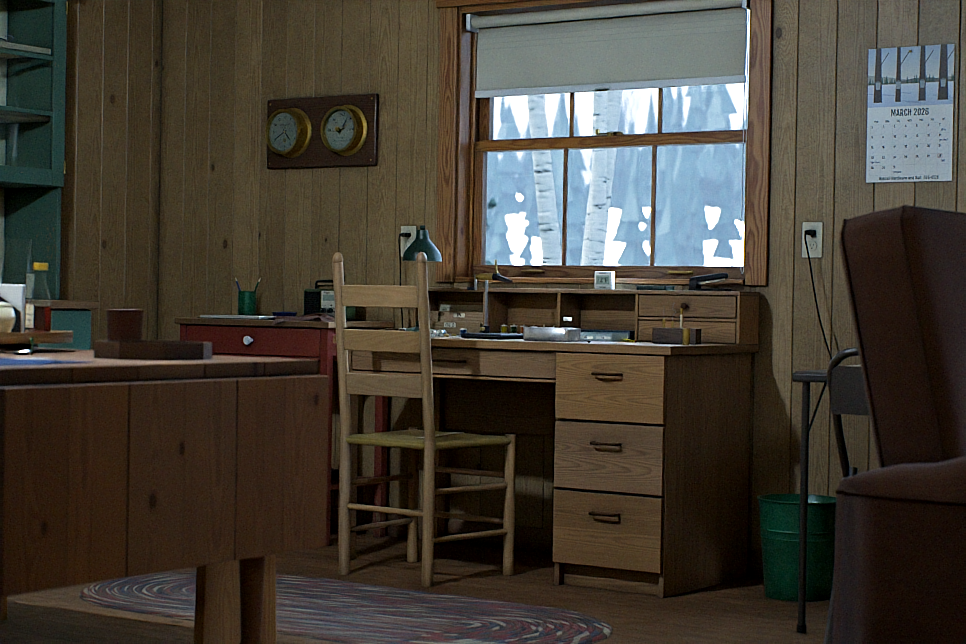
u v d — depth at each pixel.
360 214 7.015
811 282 5.971
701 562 5.789
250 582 4.089
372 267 6.982
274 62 7.258
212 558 3.801
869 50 5.856
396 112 6.919
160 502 3.674
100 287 7.347
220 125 7.418
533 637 4.868
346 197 7.053
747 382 6.027
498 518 6.039
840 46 5.917
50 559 3.439
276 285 7.250
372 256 6.982
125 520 3.596
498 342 5.907
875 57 5.845
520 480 6.604
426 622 5.065
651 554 5.594
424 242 6.258
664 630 5.041
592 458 5.712
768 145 6.042
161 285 7.601
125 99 7.439
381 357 6.199
